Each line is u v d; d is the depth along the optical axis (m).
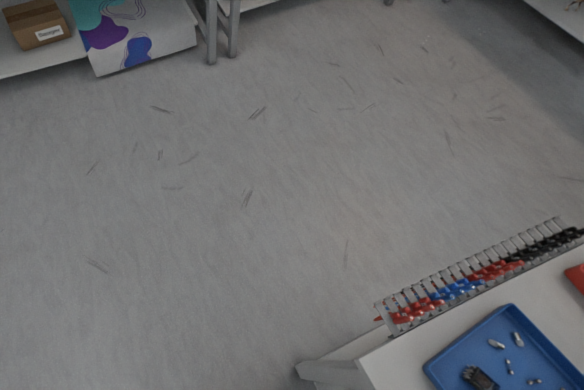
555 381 0.659
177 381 1.314
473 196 1.702
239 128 1.858
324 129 1.867
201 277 1.485
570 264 0.760
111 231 1.572
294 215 1.628
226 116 1.894
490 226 1.633
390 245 1.575
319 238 1.579
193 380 1.317
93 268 1.495
